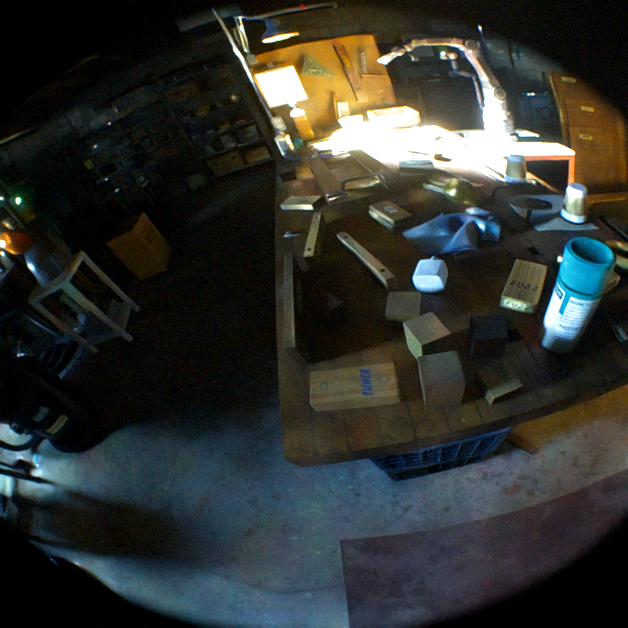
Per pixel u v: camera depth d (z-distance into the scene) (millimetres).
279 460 1275
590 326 421
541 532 747
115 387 1831
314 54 1260
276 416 1435
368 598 738
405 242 682
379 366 453
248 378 1628
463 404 410
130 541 1065
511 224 641
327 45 1207
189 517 1142
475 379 423
